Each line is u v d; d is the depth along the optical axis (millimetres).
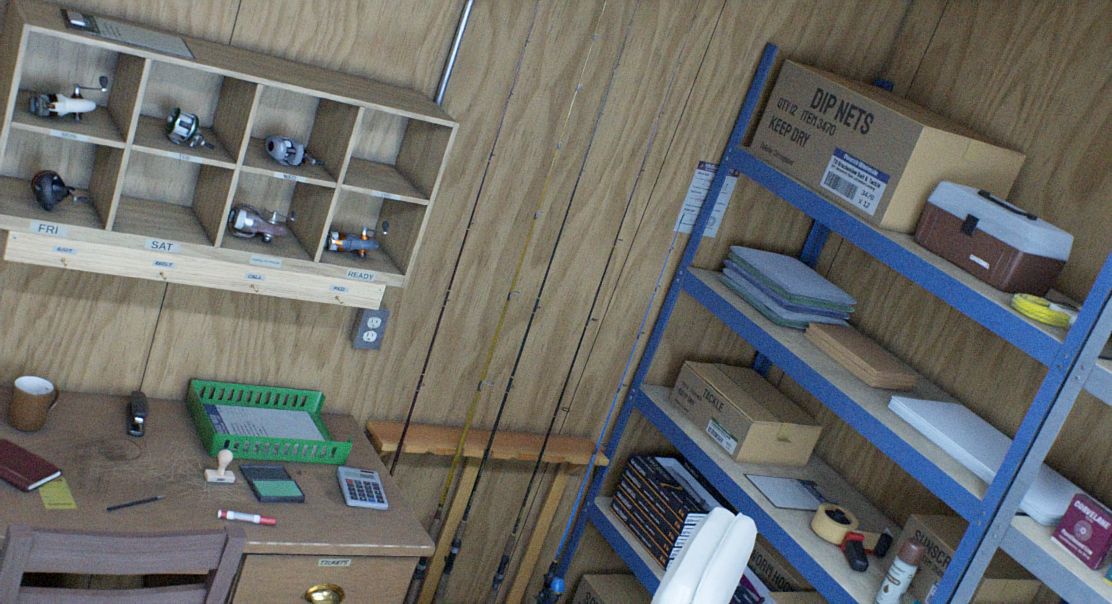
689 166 3480
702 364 3641
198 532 2256
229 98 2736
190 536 2239
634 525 3678
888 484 3431
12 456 2601
